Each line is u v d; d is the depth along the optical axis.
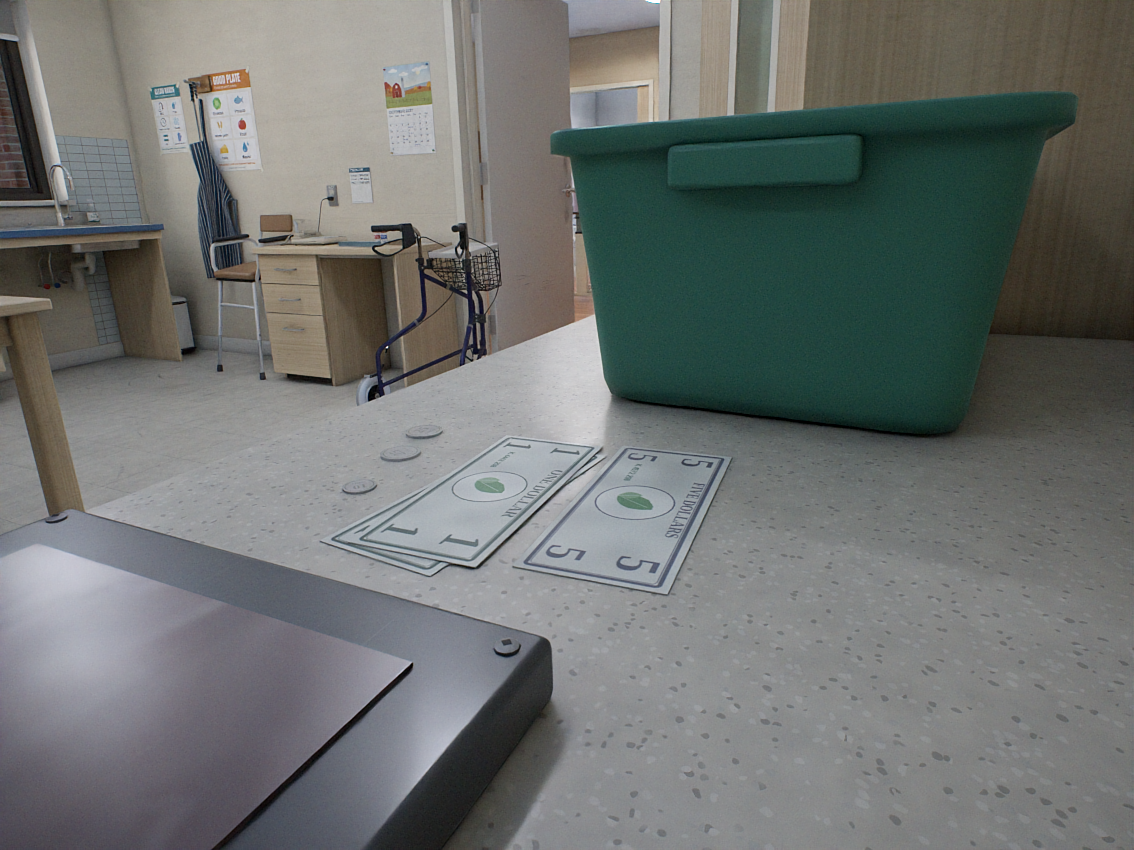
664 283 0.469
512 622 0.254
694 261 0.453
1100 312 0.700
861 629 0.245
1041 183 0.693
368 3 3.666
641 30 7.625
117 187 4.650
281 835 0.145
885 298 0.407
